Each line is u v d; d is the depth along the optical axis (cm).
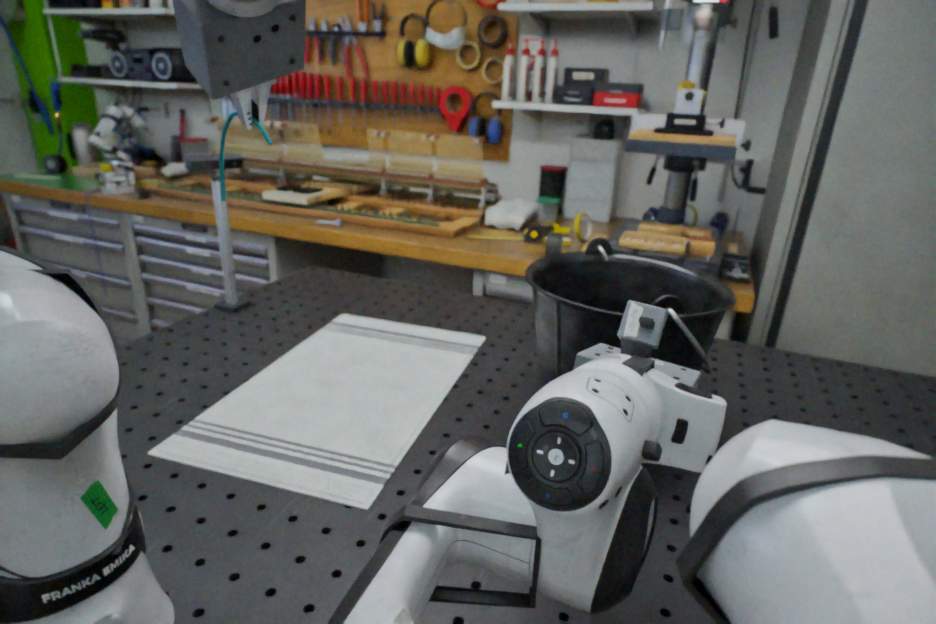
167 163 289.0
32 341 35.4
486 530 39.4
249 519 72.9
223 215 130.2
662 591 65.1
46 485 43.4
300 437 89.5
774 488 24.1
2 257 44.6
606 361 47.1
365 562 67.2
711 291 88.4
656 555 70.2
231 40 53.9
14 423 35.3
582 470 35.4
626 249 153.0
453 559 44.3
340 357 115.9
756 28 182.2
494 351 122.3
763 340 168.6
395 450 87.4
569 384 38.9
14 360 34.7
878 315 155.0
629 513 38.9
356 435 90.7
